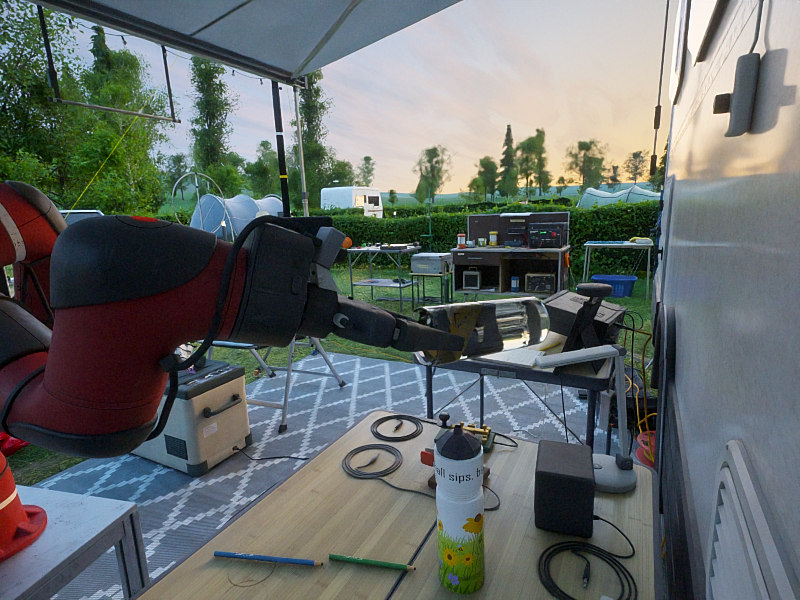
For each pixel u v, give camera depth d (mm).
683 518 735
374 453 930
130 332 330
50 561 861
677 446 927
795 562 296
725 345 580
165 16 2352
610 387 1958
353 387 3052
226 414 2192
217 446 2158
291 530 718
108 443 351
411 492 799
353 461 904
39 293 645
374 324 395
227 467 2156
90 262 310
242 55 2914
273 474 2082
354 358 3643
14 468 2246
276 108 3767
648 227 6259
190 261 336
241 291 355
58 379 332
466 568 580
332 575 627
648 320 4398
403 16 2773
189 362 346
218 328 350
